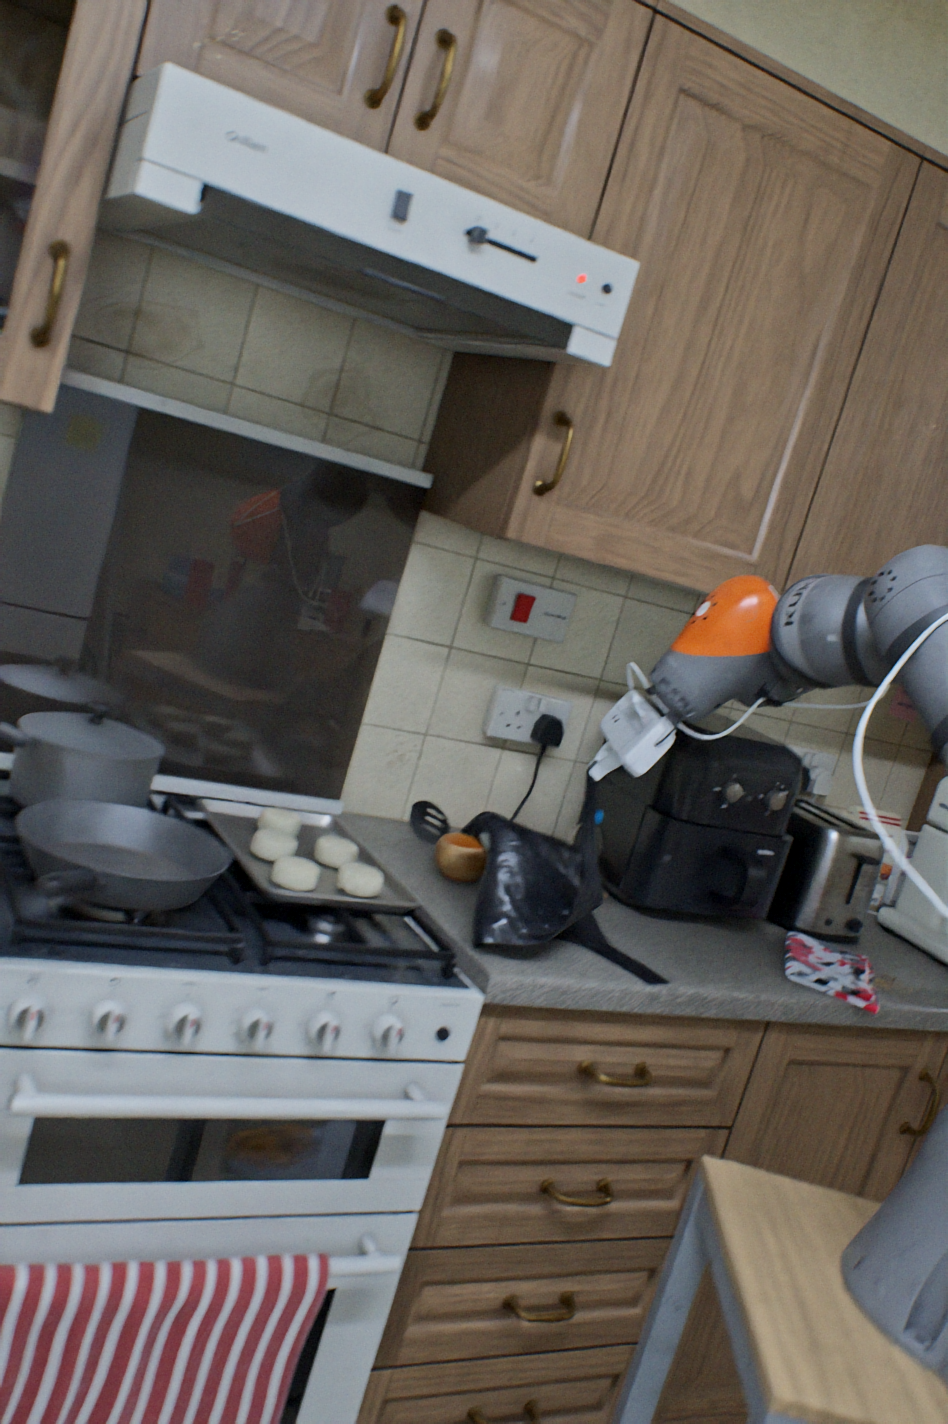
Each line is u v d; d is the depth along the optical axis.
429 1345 1.768
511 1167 1.756
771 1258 1.208
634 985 1.739
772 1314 1.118
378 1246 1.616
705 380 1.860
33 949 1.379
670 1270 1.371
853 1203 1.365
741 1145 1.939
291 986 1.490
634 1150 1.842
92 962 1.391
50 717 1.715
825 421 1.974
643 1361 1.381
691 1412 2.055
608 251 1.577
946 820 2.385
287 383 1.912
